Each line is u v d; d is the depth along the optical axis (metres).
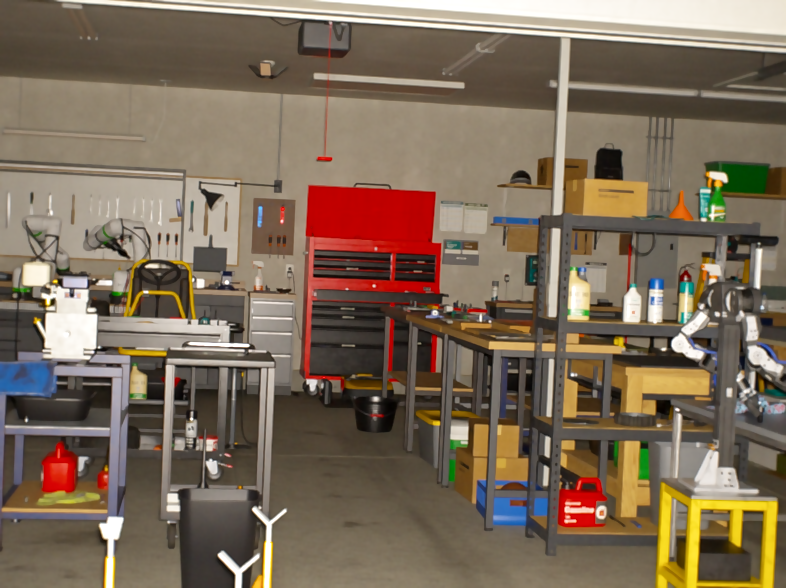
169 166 11.711
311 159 11.894
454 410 9.301
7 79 11.479
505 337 6.142
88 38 8.807
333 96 11.840
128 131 11.647
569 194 5.909
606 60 9.049
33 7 7.980
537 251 12.214
